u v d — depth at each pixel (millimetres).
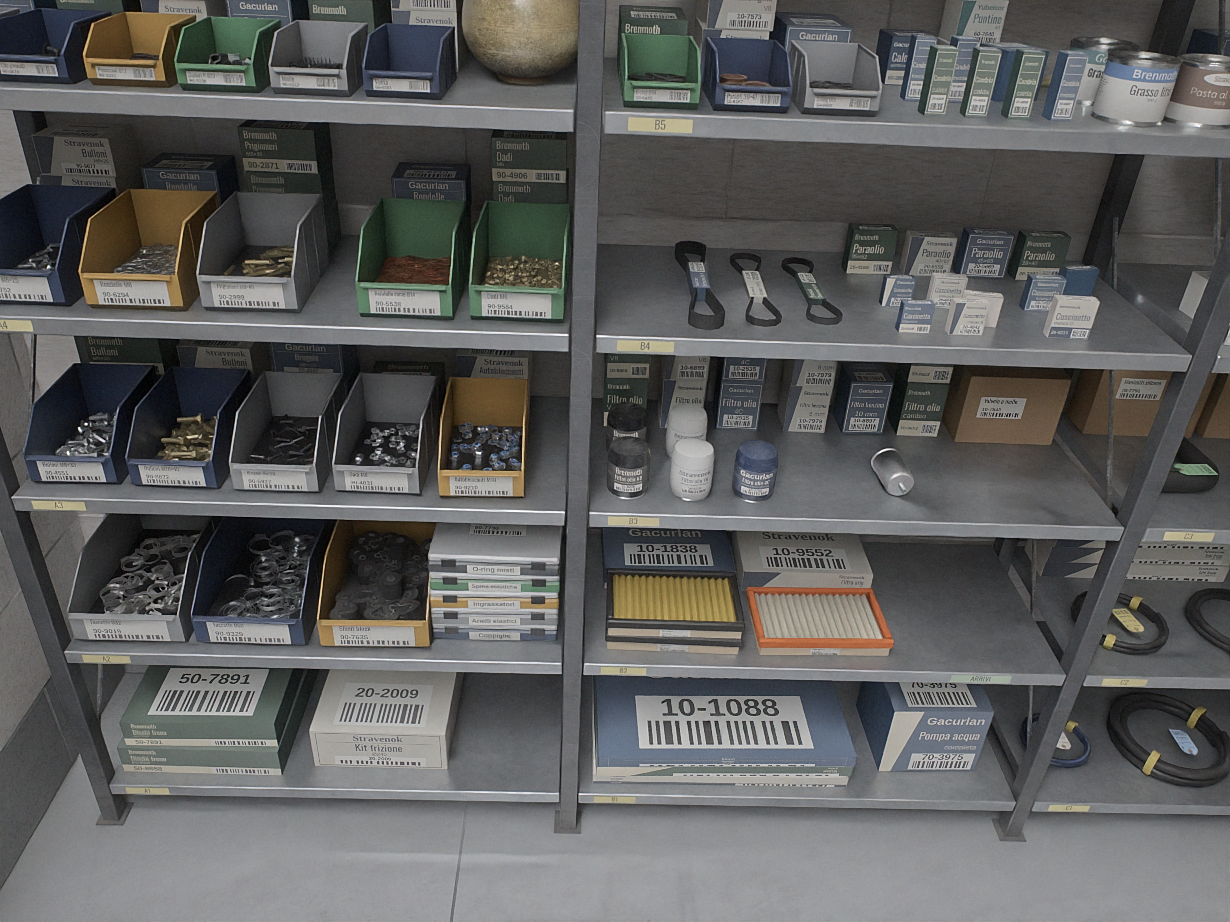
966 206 1887
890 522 1728
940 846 2167
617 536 2169
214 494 1713
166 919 1947
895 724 2109
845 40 1531
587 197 1416
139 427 1724
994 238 1779
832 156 1834
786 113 1391
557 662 1902
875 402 1949
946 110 1452
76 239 1554
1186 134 1380
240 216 1698
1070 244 1930
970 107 1408
